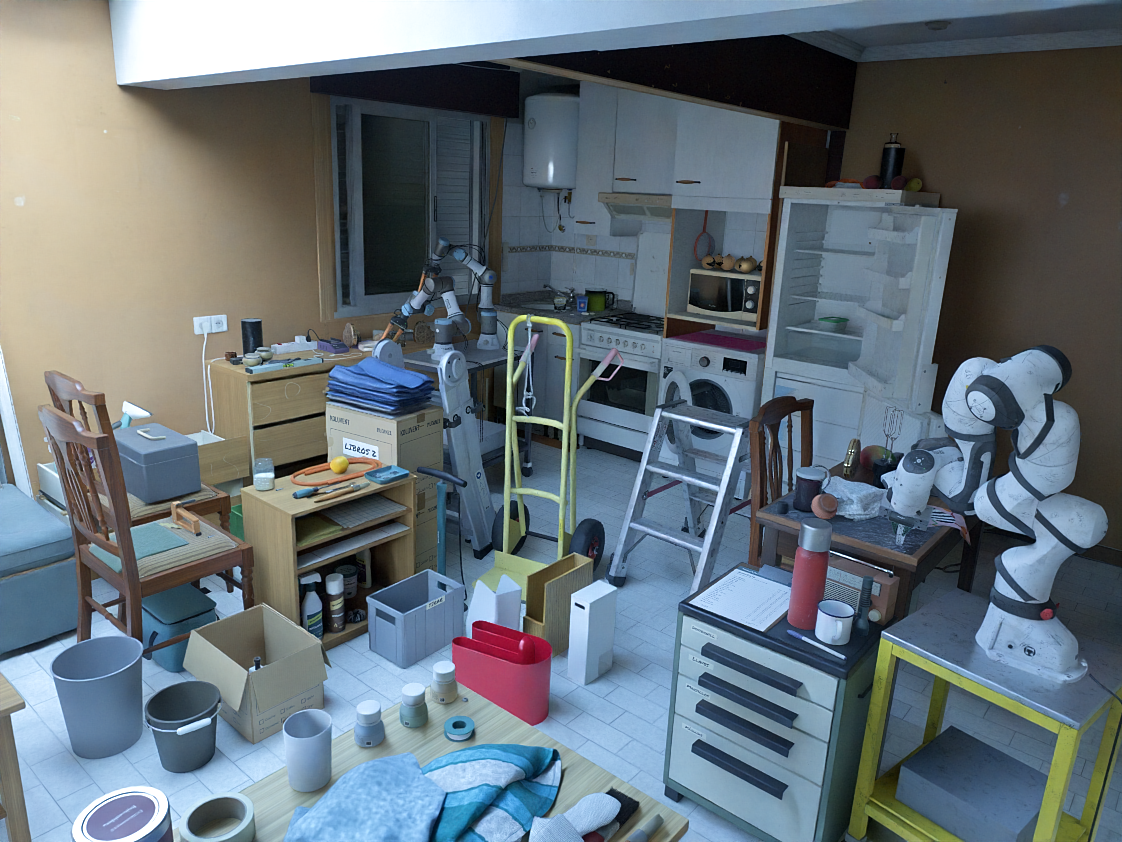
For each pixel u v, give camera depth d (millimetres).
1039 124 3820
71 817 2141
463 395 3480
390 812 1150
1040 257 3916
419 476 3323
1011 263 4001
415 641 2861
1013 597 1802
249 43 2807
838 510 2411
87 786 2250
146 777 2293
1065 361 1633
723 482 3228
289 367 3954
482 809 1164
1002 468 4199
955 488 1924
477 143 5295
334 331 4617
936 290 3222
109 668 2492
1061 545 1727
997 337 4102
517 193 5510
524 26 2021
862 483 2619
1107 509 3928
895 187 3801
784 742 1981
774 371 4279
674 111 4659
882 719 1968
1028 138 3859
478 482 3665
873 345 3812
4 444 3464
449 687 1459
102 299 3643
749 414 4400
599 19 1876
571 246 5771
